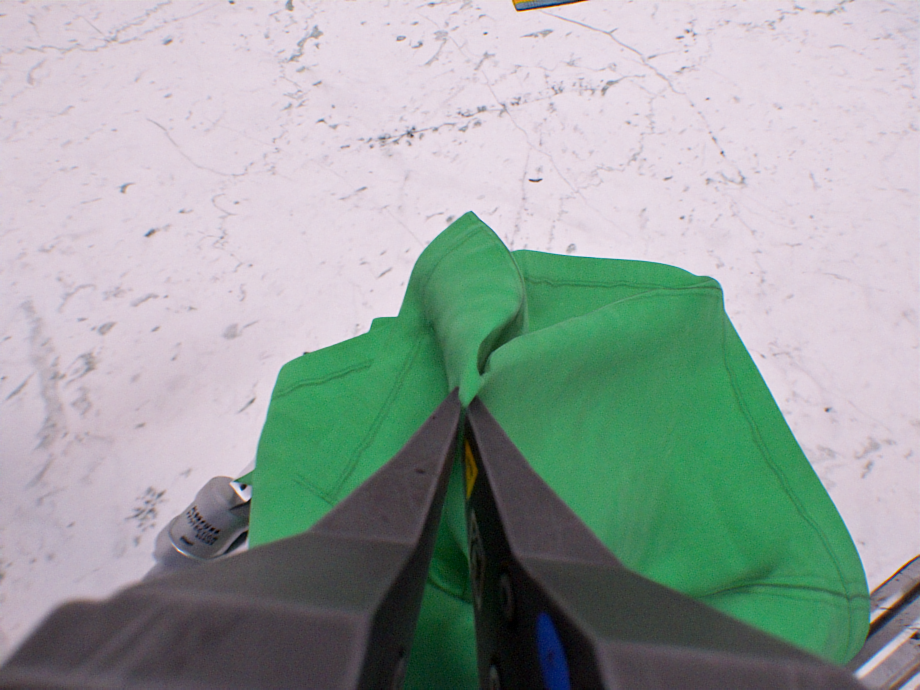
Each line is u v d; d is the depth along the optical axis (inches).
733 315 7.71
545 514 2.19
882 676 5.09
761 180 8.83
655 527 6.31
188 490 6.75
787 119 9.45
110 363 7.57
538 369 5.20
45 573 6.35
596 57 10.29
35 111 9.93
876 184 8.75
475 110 9.71
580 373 5.88
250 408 7.22
